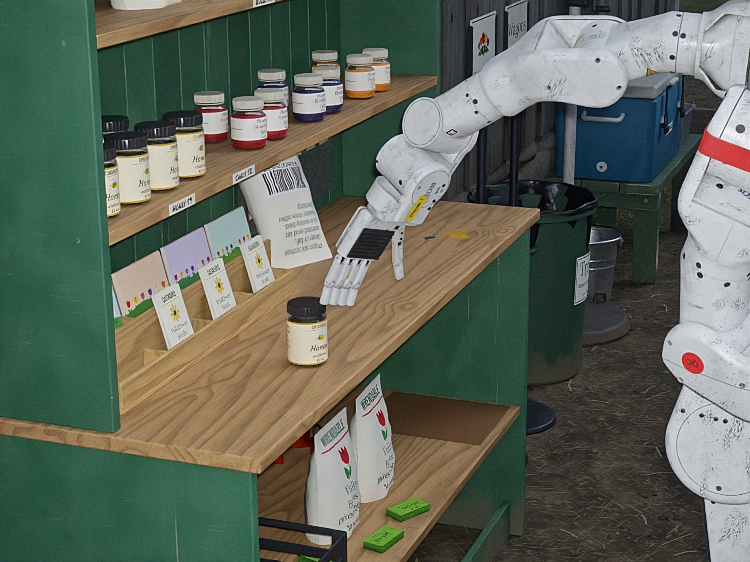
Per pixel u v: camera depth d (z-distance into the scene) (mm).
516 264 3512
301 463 3298
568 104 4996
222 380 2430
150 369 2359
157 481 2216
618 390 4643
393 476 3171
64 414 2243
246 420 2267
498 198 4831
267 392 2377
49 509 2303
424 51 3450
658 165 5639
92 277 2159
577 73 2130
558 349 4658
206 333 2530
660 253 6101
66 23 2060
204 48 2892
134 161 2280
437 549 3641
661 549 3630
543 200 4847
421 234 3277
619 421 4404
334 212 3468
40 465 2286
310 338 2464
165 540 2240
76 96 2086
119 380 2382
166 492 2216
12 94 2122
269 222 3007
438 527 3754
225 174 2503
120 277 2451
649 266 5689
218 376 2448
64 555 2317
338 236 3267
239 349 2573
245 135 2672
